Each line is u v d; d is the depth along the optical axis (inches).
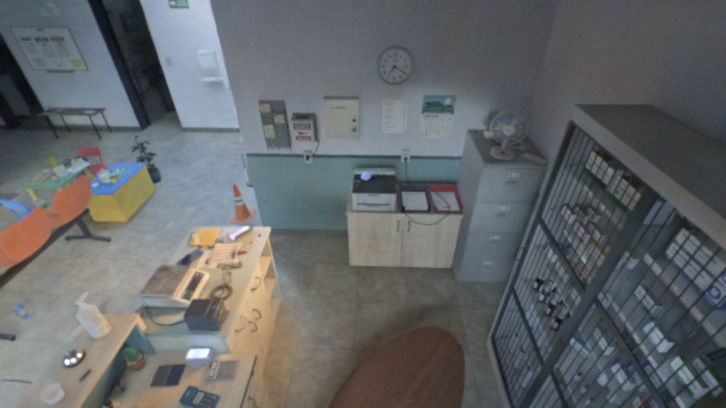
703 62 53.08
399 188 128.49
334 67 107.99
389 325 113.78
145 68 313.52
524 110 114.06
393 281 129.22
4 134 237.15
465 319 115.64
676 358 45.28
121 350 70.76
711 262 41.50
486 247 117.01
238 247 92.78
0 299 122.64
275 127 119.69
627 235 48.98
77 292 125.16
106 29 207.38
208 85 219.91
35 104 285.54
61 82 222.07
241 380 70.06
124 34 290.92
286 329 112.60
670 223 54.14
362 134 121.14
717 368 46.18
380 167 128.82
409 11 98.17
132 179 160.60
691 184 40.44
